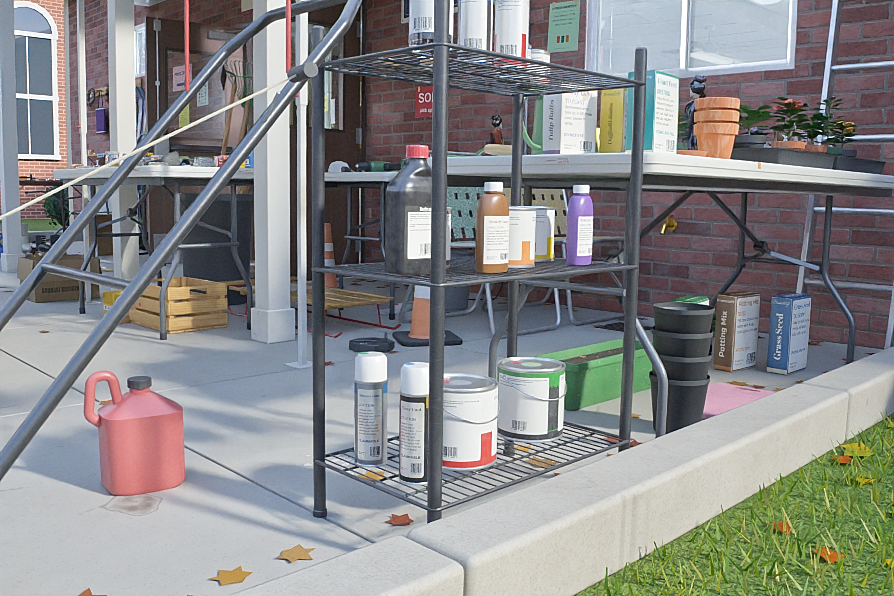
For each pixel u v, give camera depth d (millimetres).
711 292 4065
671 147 1968
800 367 3021
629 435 1753
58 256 1362
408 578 1083
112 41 4382
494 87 1776
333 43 1255
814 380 2297
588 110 1974
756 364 3146
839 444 2110
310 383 2729
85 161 4429
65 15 10079
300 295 2968
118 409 1680
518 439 1726
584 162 1854
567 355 2605
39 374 2775
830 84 3364
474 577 1148
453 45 1270
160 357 3101
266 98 3308
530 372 1701
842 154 2978
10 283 5396
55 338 3447
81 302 4135
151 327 3719
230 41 1538
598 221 4526
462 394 1521
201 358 3098
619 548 1411
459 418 1527
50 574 1331
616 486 1440
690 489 1573
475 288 5254
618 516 1397
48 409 1009
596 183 2107
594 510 1347
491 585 1174
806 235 3357
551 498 1380
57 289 4568
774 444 1839
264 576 1351
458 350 3345
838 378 2326
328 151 5741
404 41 5556
